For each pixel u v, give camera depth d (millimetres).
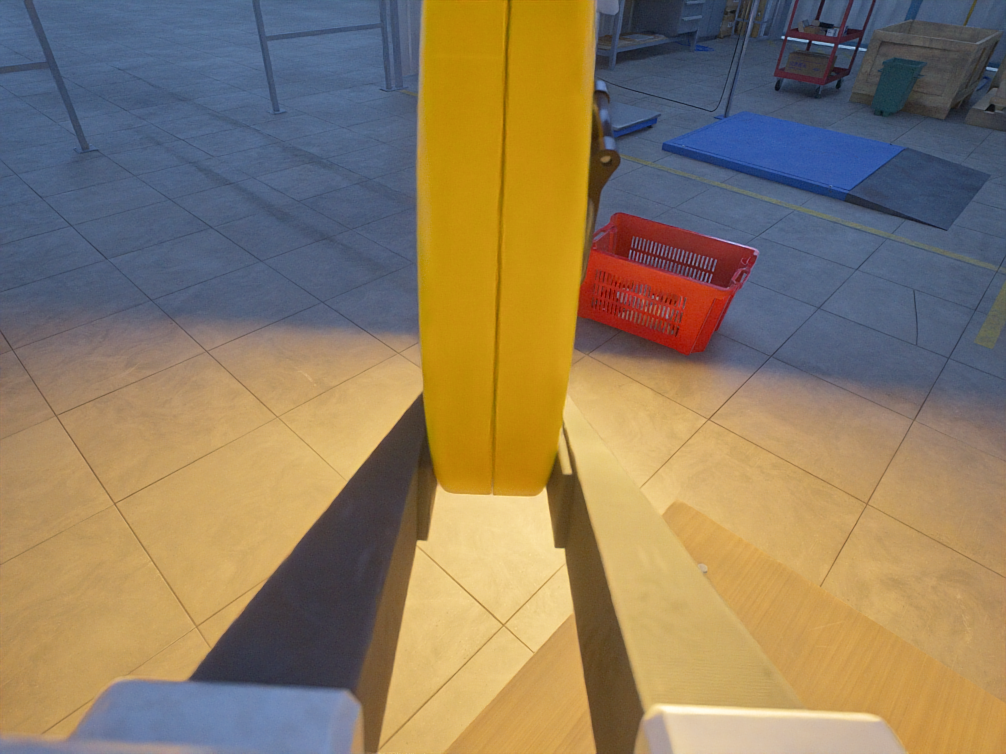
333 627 58
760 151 4008
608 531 77
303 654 55
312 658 54
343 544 71
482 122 67
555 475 103
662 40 6865
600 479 90
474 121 67
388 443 97
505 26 67
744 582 564
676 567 71
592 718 71
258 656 54
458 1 67
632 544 75
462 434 87
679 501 640
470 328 75
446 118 67
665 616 63
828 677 494
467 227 70
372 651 59
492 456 96
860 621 535
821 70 5387
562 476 95
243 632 57
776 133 4360
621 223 2466
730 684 55
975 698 483
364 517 76
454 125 67
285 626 58
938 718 470
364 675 55
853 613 541
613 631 64
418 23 5180
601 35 7041
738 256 2260
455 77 66
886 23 7436
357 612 60
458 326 75
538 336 75
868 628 530
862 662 505
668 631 61
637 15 7387
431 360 78
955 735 461
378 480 85
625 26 7312
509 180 68
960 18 6929
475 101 67
